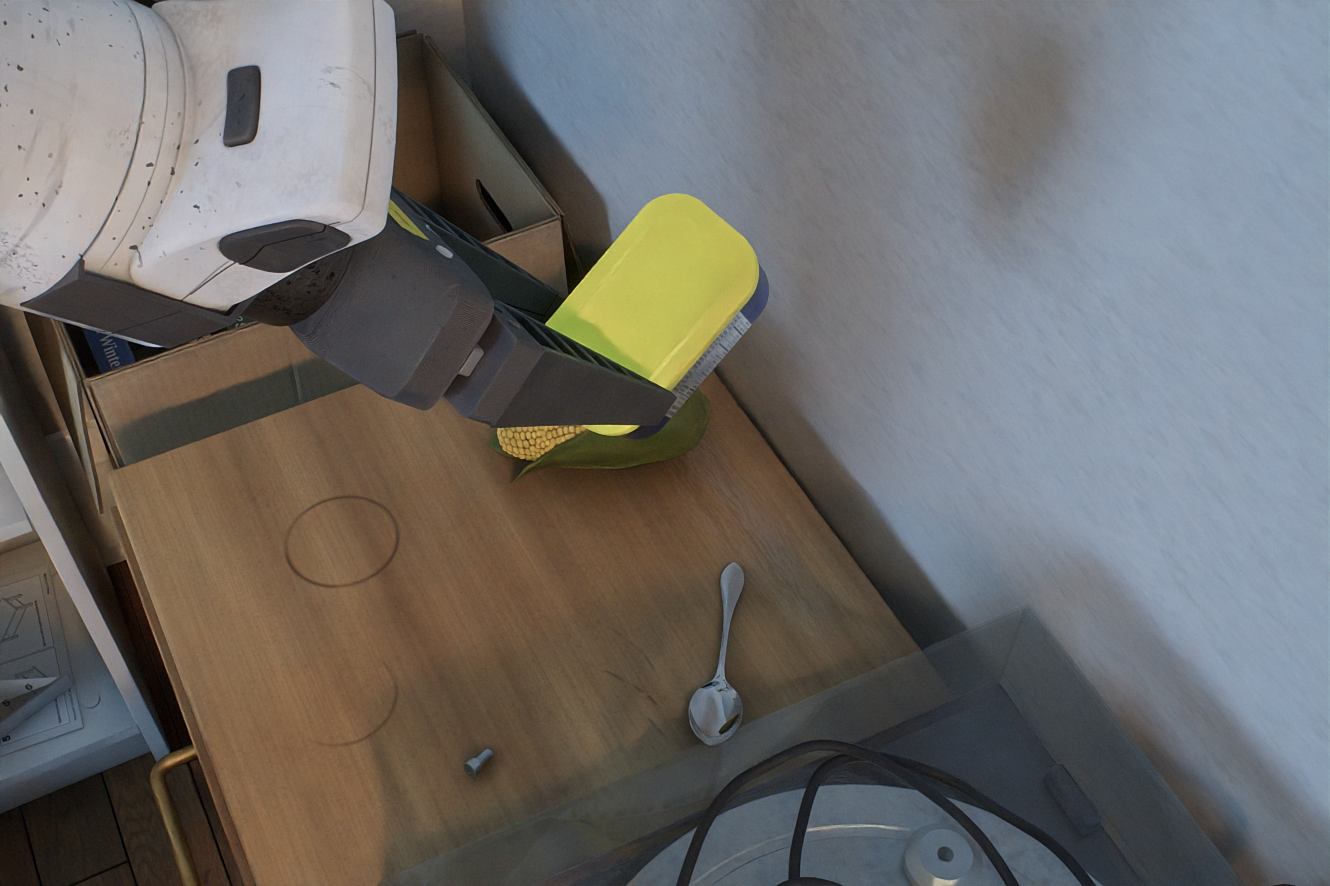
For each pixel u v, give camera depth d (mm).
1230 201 593
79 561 1317
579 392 497
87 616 1320
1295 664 659
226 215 365
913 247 828
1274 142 561
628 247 565
